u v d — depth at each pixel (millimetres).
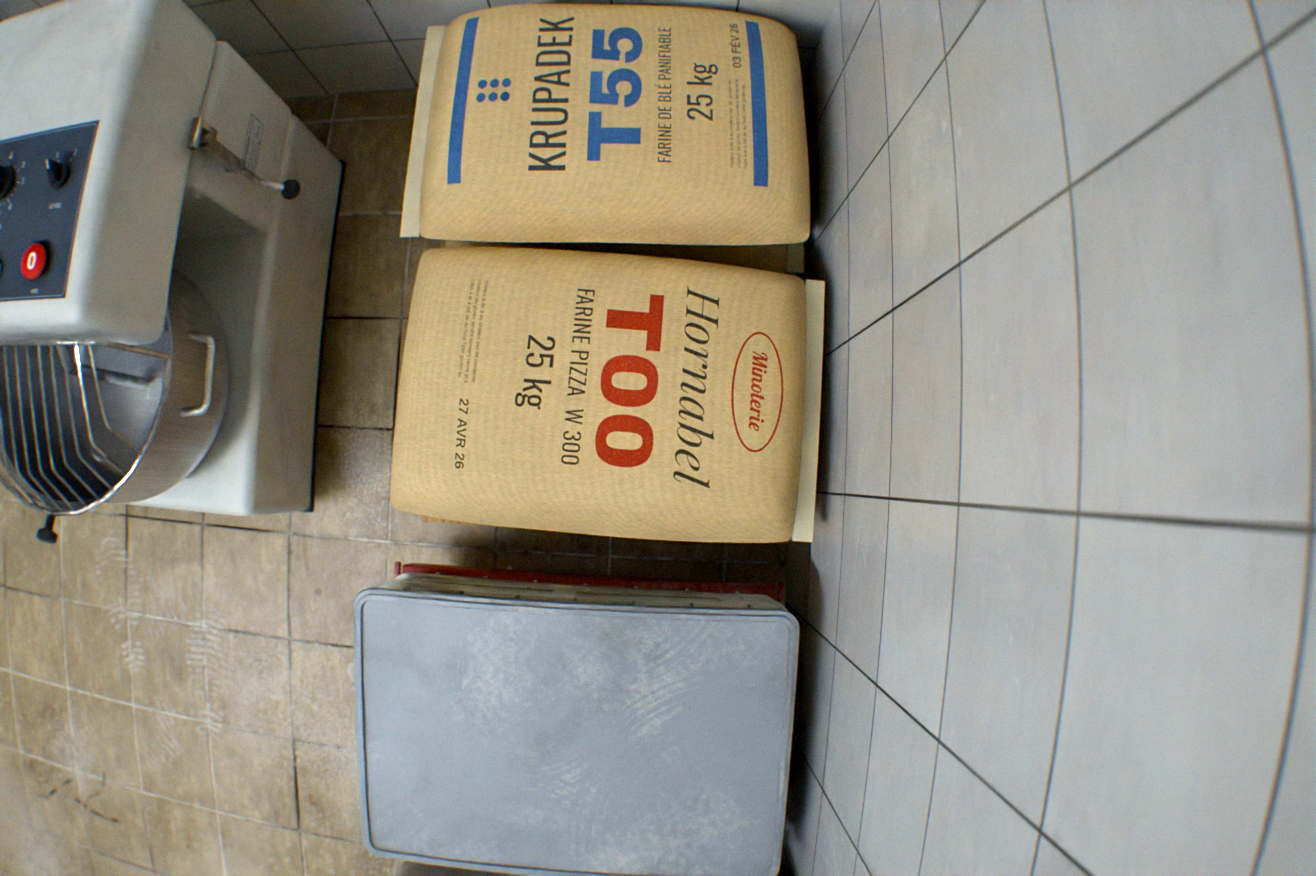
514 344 1008
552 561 1422
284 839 1391
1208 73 285
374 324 1443
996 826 483
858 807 830
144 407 1072
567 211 1035
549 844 1014
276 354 1172
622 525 1031
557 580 1271
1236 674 267
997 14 526
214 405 1005
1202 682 291
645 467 995
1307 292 235
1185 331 325
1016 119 513
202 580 1420
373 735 1021
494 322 1010
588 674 1027
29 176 680
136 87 708
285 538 1422
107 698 1404
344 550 1422
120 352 1077
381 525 1424
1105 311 404
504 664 1027
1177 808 290
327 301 1361
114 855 1382
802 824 1105
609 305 1014
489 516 1038
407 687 1025
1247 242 273
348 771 1400
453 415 996
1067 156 440
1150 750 323
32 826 1384
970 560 595
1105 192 397
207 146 857
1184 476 324
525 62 1030
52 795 1388
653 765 1021
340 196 1371
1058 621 442
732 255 1214
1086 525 419
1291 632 235
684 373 1006
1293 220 240
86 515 1422
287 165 1141
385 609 1031
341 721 1405
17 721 1396
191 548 1420
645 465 995
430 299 1023
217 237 1122
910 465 763
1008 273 541
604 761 1021
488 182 1012
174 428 918
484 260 1031
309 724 1404
